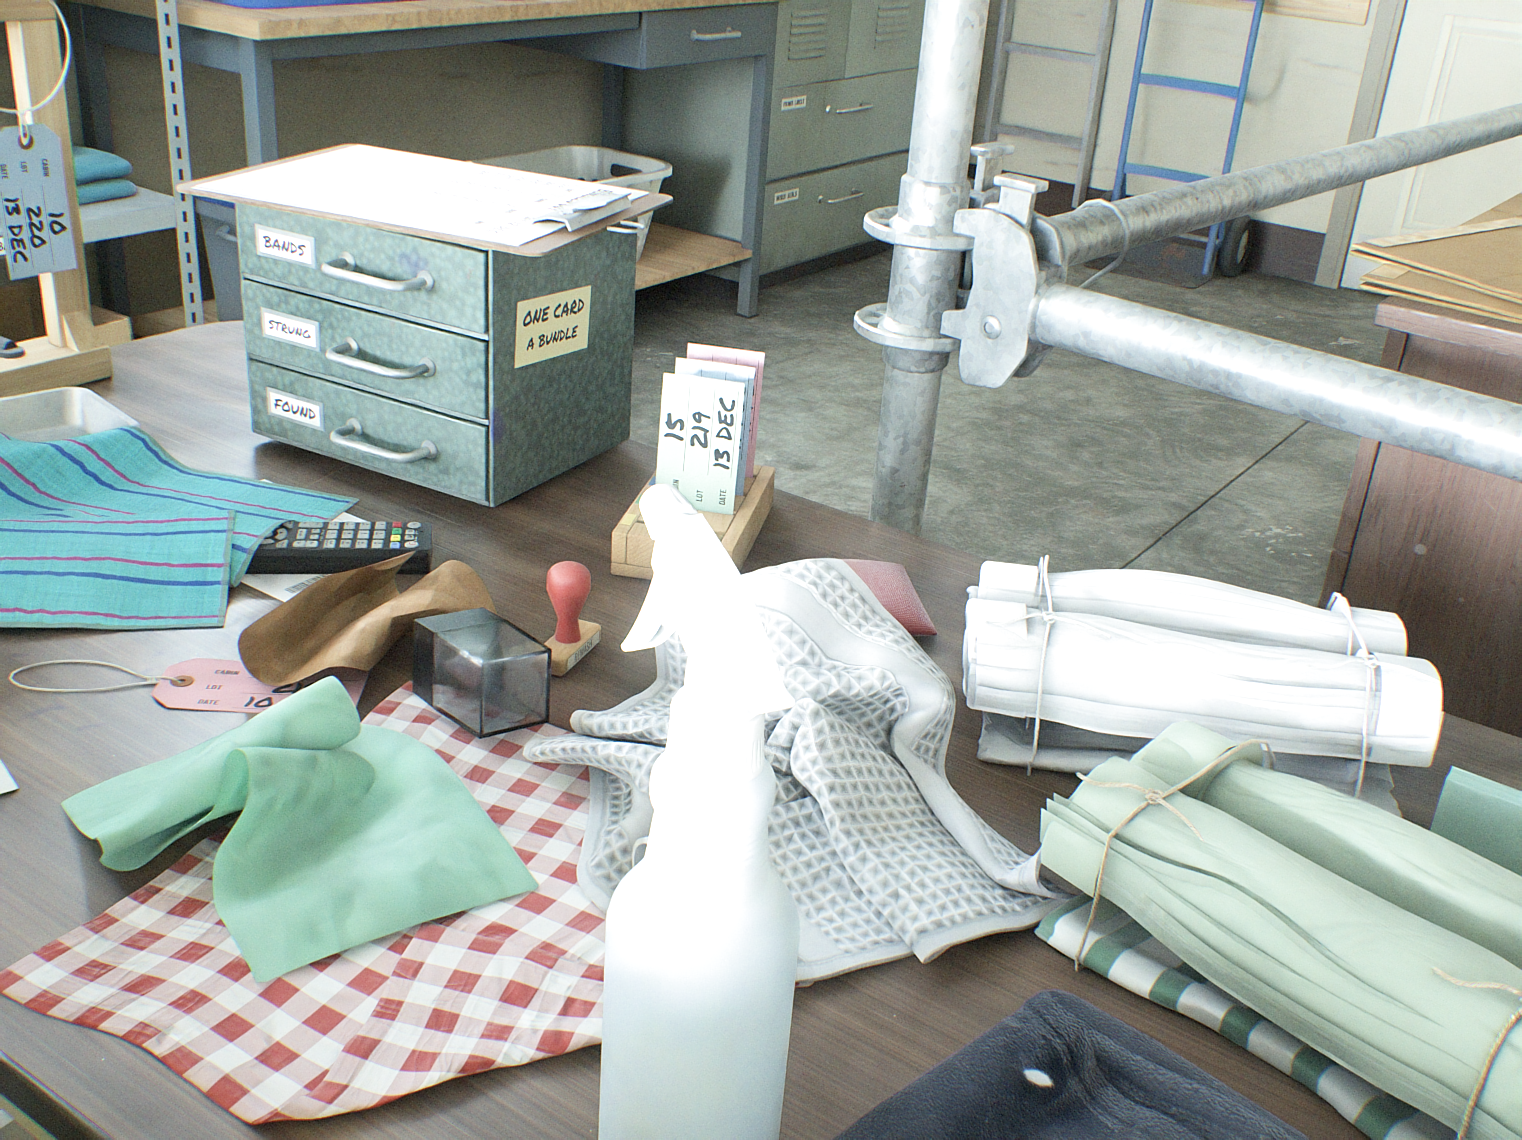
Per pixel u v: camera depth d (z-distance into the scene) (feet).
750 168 13.550
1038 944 2.571
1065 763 3.032
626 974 1.848
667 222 14.672
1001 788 2.984
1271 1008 2.245
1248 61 15.607
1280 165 6.102
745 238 13.818
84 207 9.071
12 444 3.825
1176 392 13.060
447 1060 2.208
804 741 2.715
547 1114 2.161
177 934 2.437
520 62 13.447
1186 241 17.403
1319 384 3.746
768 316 14.191
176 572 3.436
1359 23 15.631
